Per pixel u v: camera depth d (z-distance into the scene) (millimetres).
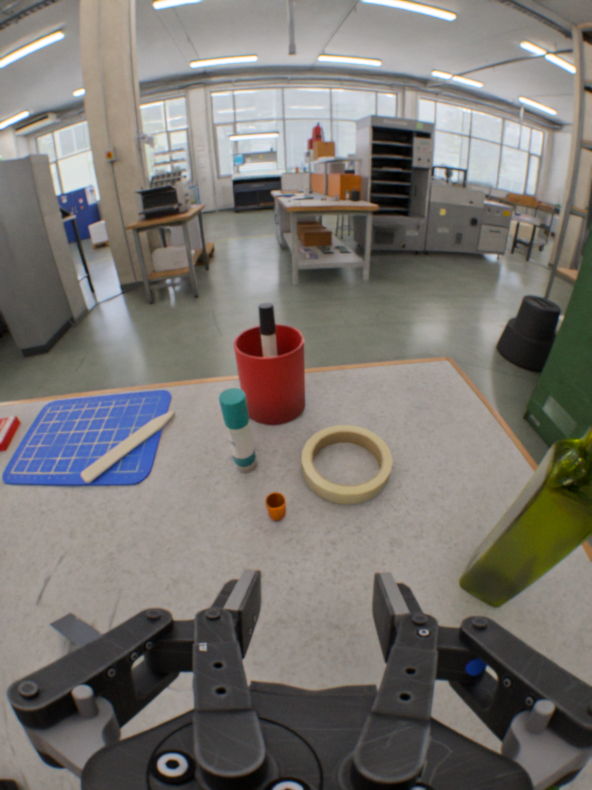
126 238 2885
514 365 1822
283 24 3571
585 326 971
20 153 5835
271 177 7875
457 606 221
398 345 2026
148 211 2296
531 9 1684
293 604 237
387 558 265
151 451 374
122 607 227
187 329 2312
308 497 324
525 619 199
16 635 184
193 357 1990
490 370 1784
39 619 202
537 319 1640
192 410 437
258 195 8148
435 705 159
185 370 1877
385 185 3760
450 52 4095
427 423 401
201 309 2596
